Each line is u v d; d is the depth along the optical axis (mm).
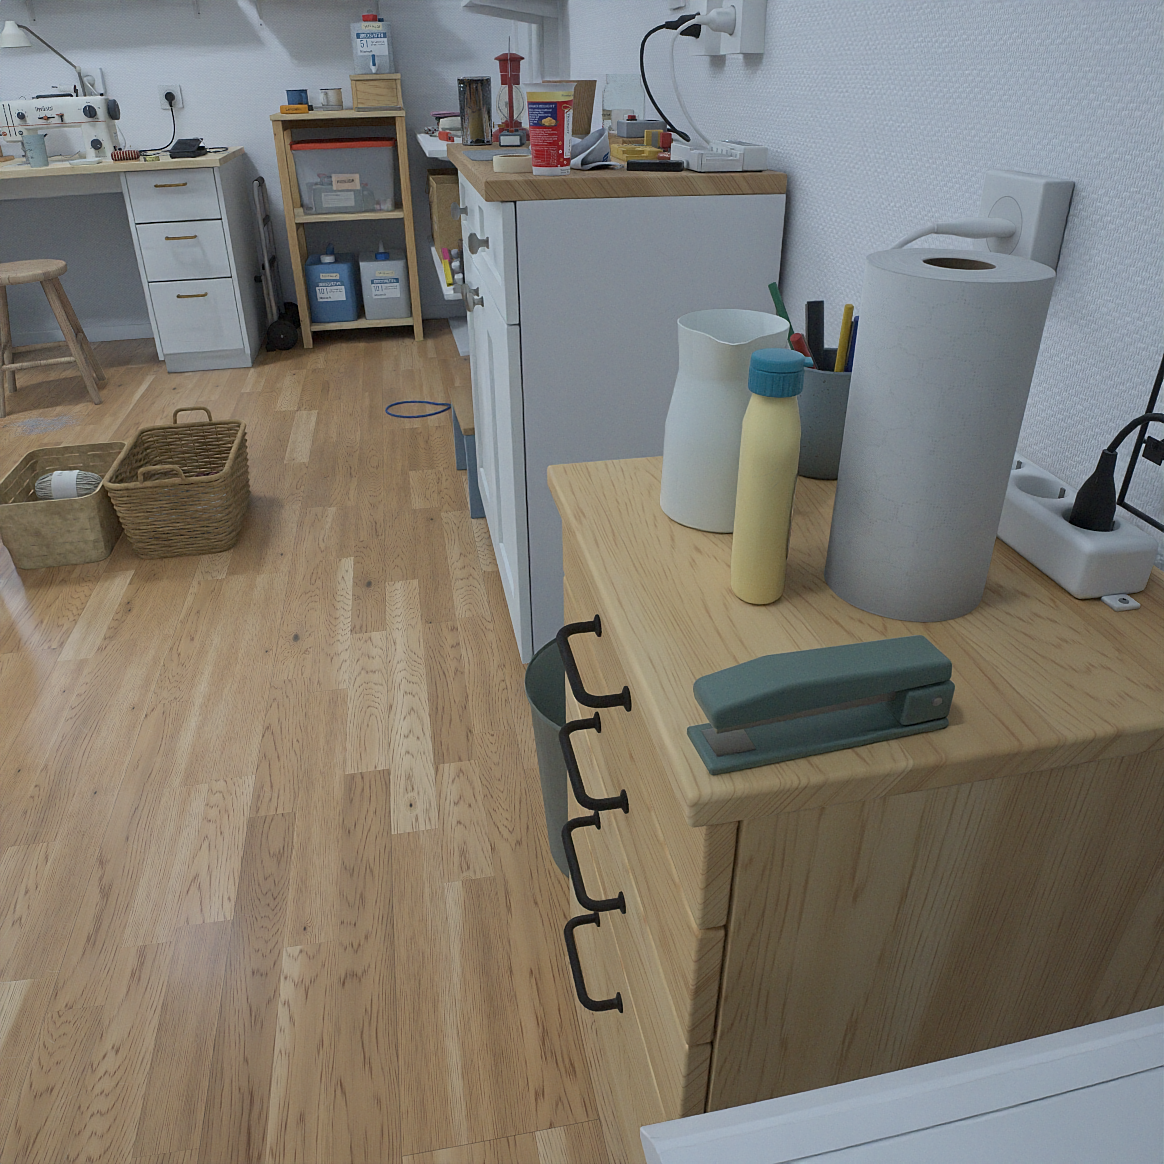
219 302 3240
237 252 3259
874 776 462
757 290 1264
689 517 698
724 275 1244
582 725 748
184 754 1468
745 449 562
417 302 3630
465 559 2051
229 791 1393
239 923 1173
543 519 1373
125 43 3301
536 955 1132
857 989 561
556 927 1170
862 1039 592
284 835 1312
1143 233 643
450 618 1832
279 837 1309
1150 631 572
